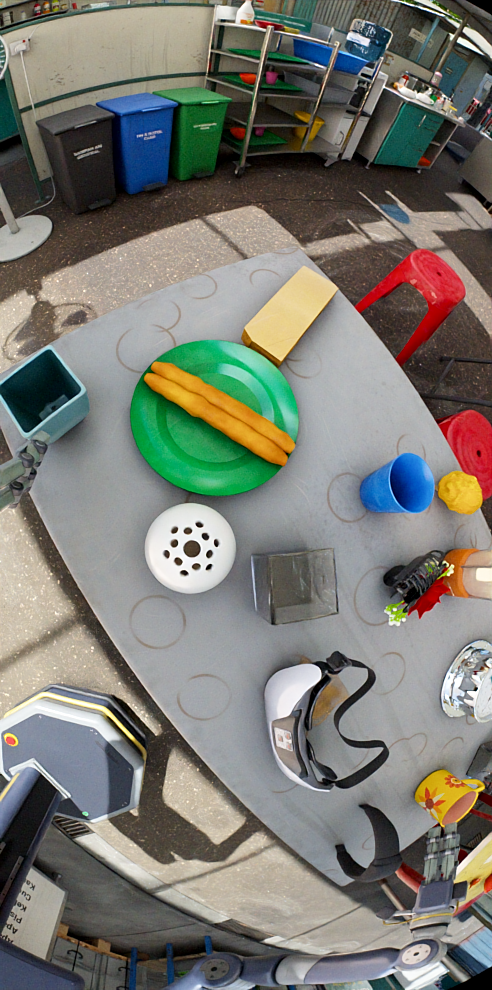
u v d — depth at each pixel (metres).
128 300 1.286
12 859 0.356
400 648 0.417
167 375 0.409
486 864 0.305
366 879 0.219
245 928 0.775
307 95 0.917
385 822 0.298
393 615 0.378
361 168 1.703
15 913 0.389
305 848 0.346
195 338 0.466
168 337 0.463
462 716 0.403
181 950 0.673
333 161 1.526
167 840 0.928
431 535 0.448
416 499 0.389
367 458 0.458
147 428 0.422
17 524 1.110
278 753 0.345
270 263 0.504
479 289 1.559
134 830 0.929
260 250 1.393
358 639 0.416
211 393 0.406
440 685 0.411
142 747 0.861
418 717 0.400
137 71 0.758
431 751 0.390
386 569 0.434
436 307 0.968
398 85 0.813
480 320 1.494
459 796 0.285
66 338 0.451
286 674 0.362
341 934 0.721
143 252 1.339
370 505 0.424
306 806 0.365
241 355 0.447
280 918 0.804
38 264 1.295
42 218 1.322
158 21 0.417
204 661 0.397
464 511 0.409
